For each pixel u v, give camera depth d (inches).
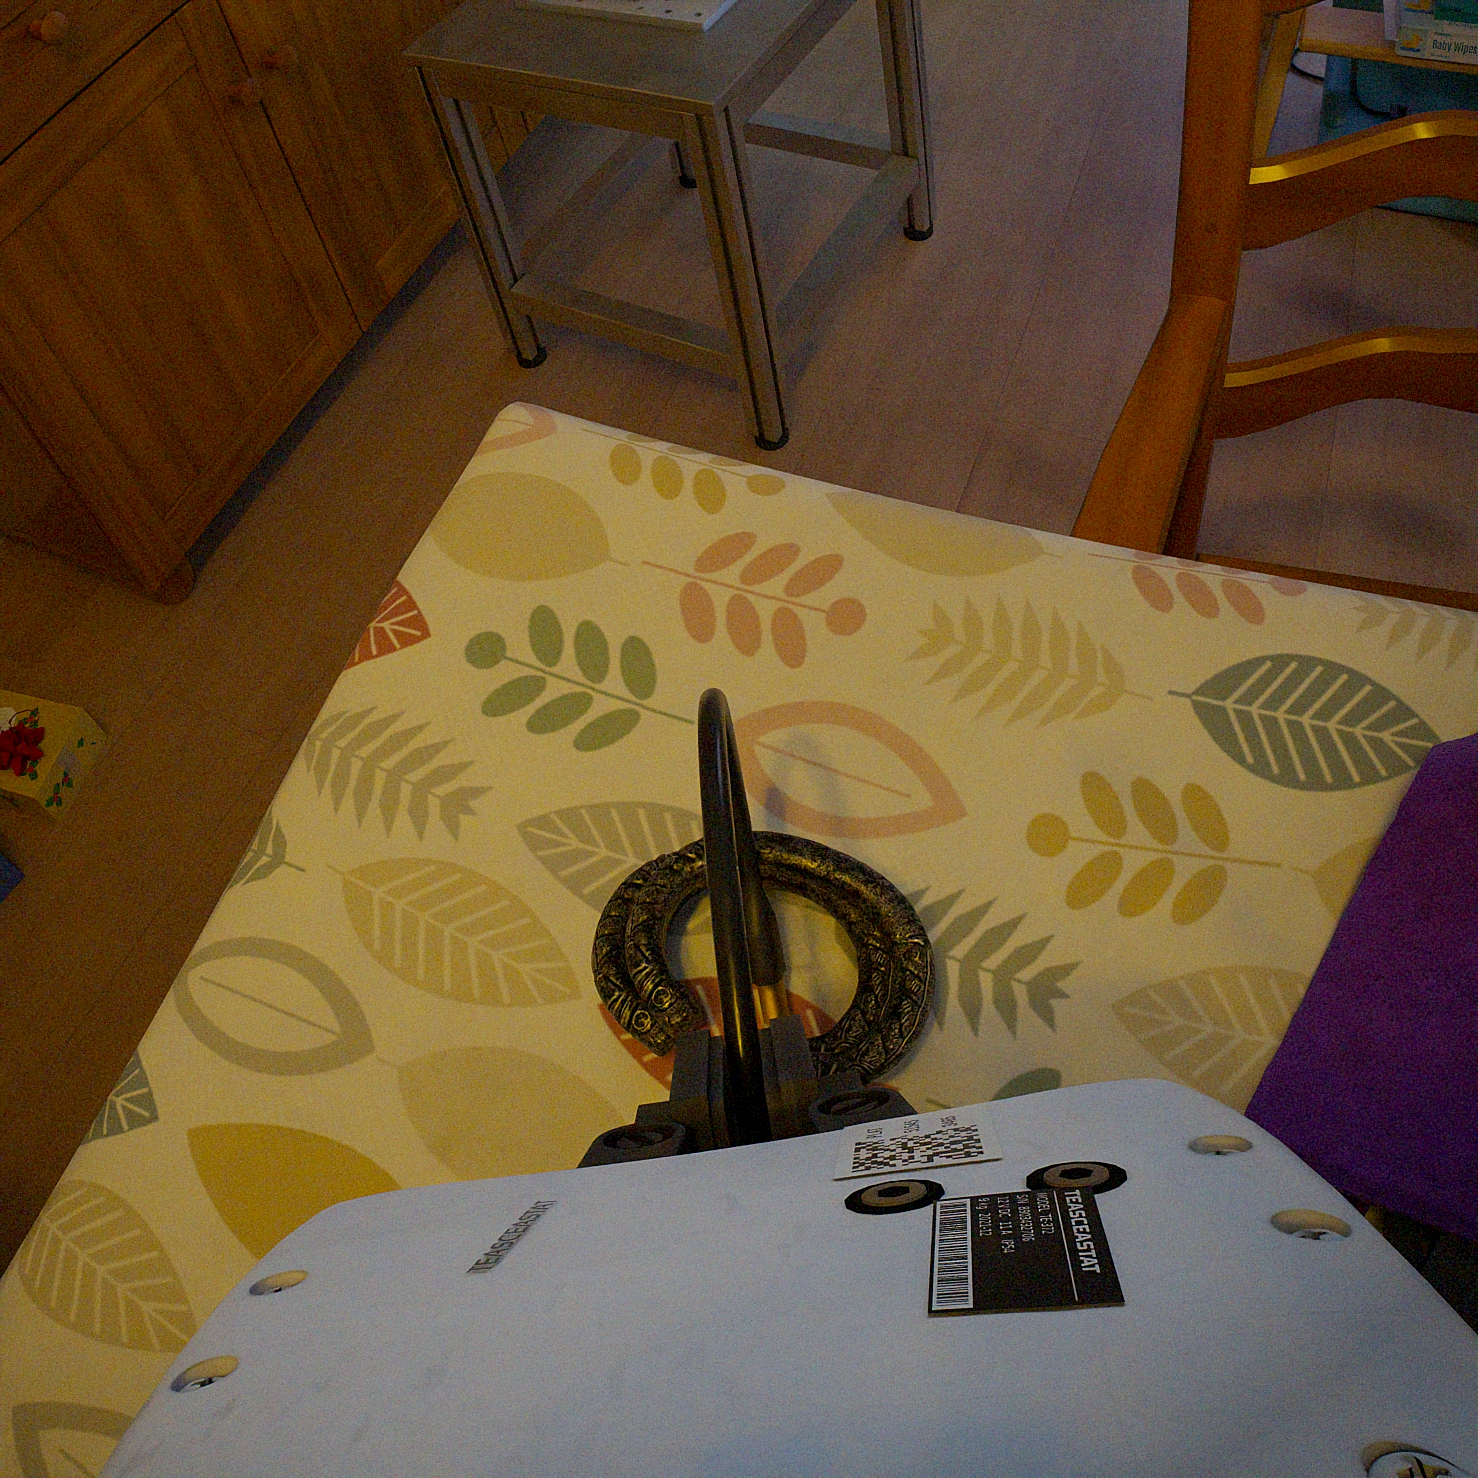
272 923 14.42
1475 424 48.92
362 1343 3.25
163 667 59.15
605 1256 3.63
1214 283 23.41
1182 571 14.59
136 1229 11.99
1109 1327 2.56
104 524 55.10
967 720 14.06
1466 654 12.58
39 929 50.32
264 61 57.82
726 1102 6.57
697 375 63.85
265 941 14.27
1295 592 13.90
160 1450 2.80
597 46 51.47
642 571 16.49
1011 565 15.29
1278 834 12.01
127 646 60.67
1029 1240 3.11
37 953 49.48
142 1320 11.25
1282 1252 2.79
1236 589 14.17
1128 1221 3.14
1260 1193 3.17
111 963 48.45
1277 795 12.29
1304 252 58.77
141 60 51.82
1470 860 10.40
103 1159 12.69
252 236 59.77
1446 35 46.37
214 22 54.78
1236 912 11.61
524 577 16.81
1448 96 58.46
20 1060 46.02
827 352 62.65
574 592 16.50
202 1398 3.07
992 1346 2.57
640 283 69.96
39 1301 11.57
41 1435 10.53
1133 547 21.00
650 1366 2.79
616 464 17.77
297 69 60.06
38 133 48.29
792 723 14.64
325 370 65.76
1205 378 22.83
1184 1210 3.14
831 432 58.96
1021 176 68.28
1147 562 14.84
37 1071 45.53
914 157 62.84
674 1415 2.52
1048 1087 11.01
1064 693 13.92
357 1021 13.32
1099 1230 3.09
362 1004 13.46
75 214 50.81
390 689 16.15
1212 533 49.45
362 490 64.17
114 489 55.11
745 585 16.02
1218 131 21.47
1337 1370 2.25
